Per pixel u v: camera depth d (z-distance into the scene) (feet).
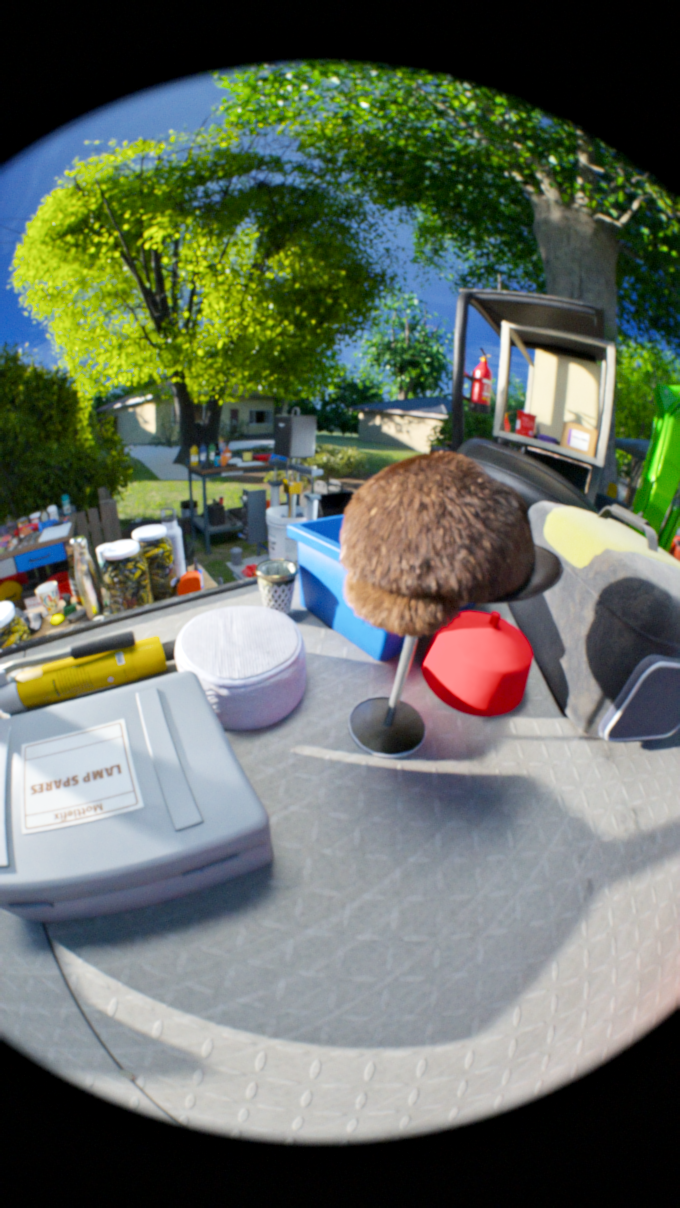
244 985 0.493
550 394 5.137
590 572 1.329
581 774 1.125
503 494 0.760
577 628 1.400
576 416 4.942
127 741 0.848
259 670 1.318
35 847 0.479
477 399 5.225
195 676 1.133
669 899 0.394
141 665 1.487
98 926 0.540
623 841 0.764
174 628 1.969
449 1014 0.375
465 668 1.474
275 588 1.979
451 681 1.533
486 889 0.766
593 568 1.308
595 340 3.432
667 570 1.027
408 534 0.781
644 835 0.742
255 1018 0.391
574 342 4.607
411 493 0.772
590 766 1.153
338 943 0.646
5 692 1.103
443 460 0.818
